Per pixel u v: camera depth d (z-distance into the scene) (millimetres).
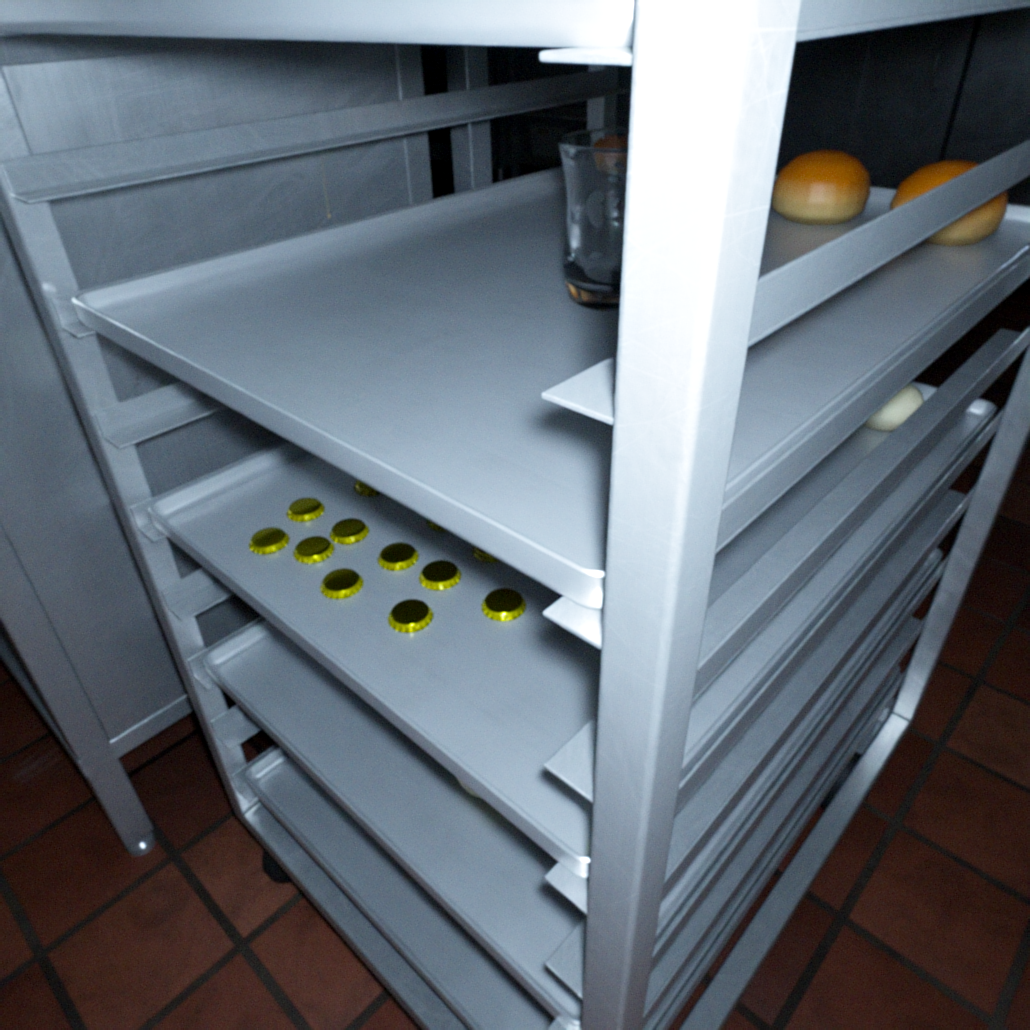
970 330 2276
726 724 428
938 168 596
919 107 2521
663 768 271
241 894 920
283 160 762
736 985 686
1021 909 877
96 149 503
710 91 149
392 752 638
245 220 756
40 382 675
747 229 170
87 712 829
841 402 364
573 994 482
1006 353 604
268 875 898
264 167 750
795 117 2777
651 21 151
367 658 490
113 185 495
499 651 492
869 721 867
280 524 617
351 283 573
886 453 521
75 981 844
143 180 507
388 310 522
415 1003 682
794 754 611
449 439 371
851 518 437
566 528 308
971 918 870
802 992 814
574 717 446
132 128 653
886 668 818
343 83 778
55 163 489
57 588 756
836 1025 786
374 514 624
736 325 184
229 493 657
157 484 792
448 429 379
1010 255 579
